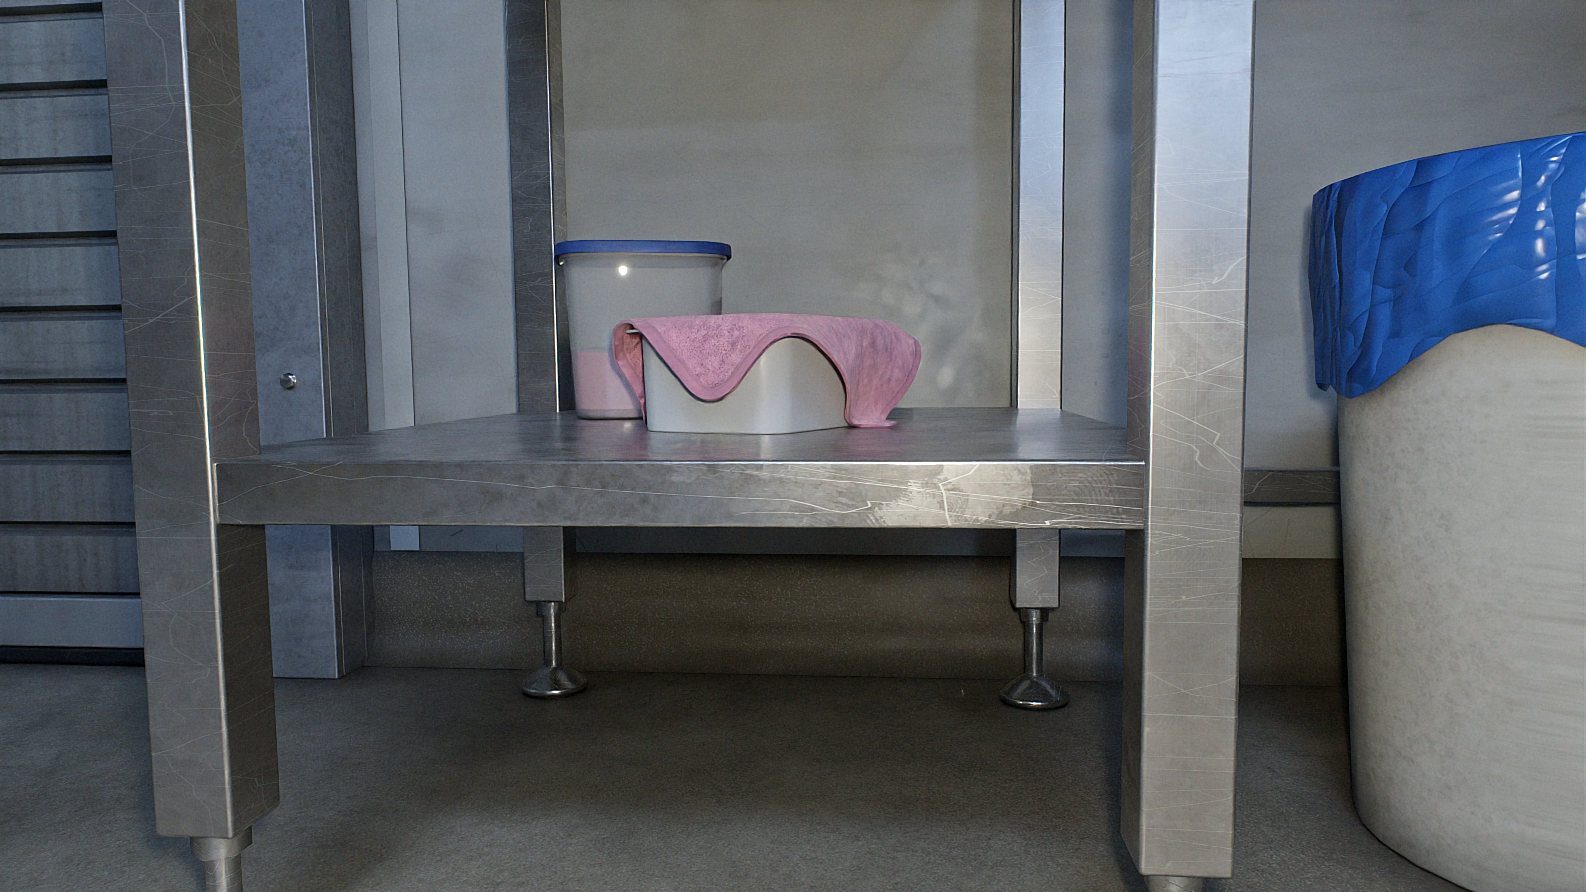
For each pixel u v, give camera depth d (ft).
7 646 3.634
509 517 1.524
